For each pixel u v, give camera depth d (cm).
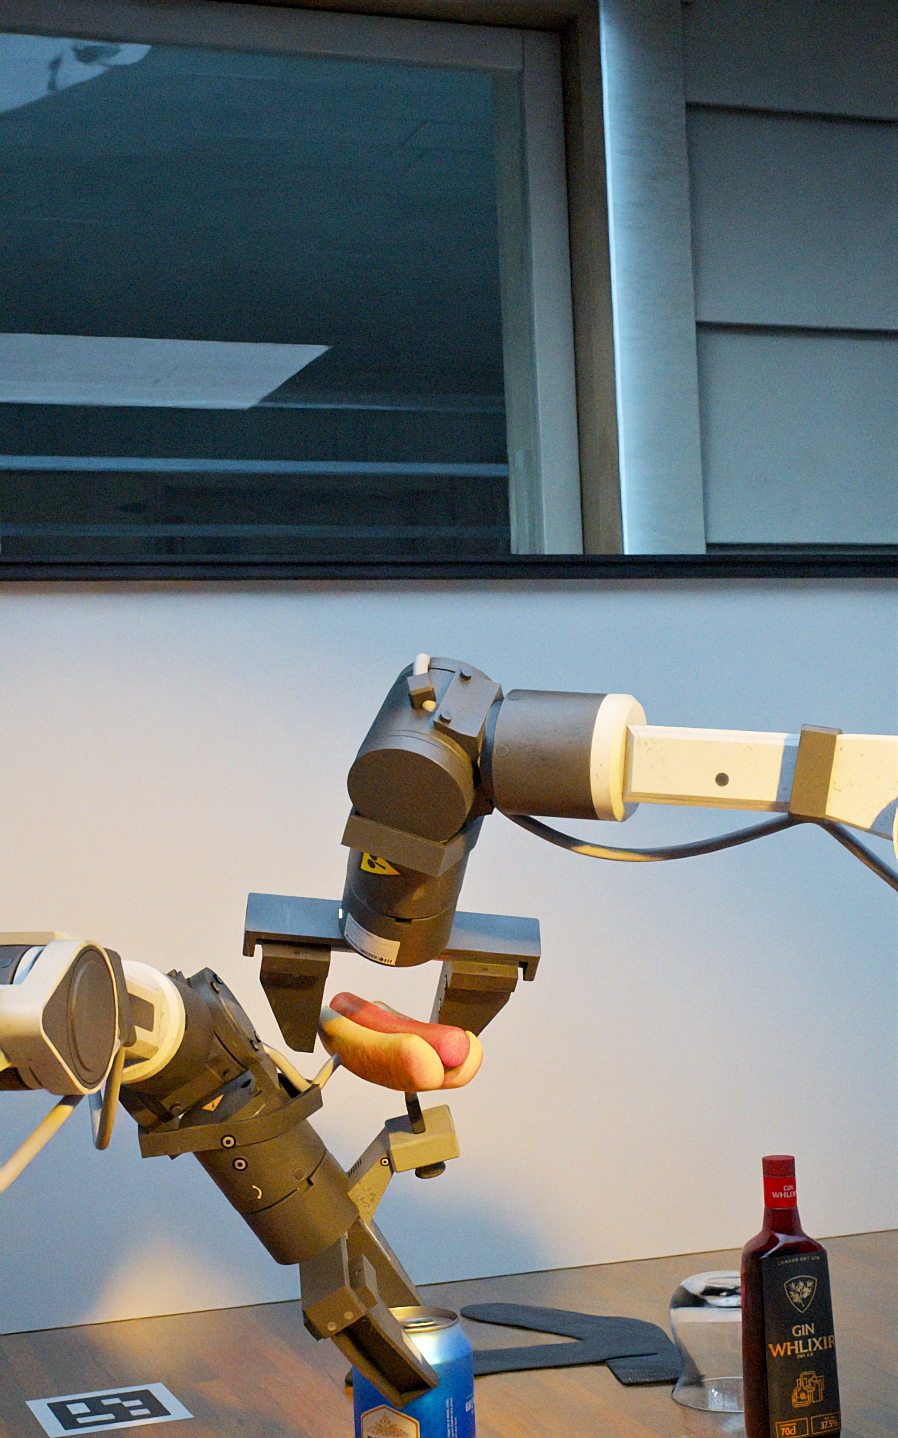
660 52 202.1
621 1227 182.3
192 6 191.4
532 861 181.4
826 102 208.5
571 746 92.6
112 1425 139.0
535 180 201.9
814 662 191.2
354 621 177.4
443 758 93.7
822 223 208.3
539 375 201.0
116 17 189.0
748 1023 187.2
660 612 186.5
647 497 199.2
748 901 187.8
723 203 204.9
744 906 187.7
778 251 206.3
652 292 200.5
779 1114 187.7
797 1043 188.6
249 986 172.9
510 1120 179.5
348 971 175.6
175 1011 99.7
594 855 97.1
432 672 97.5
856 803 88.6
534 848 181.5
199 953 171.7
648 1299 168.1
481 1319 163.1
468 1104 178.4
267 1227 109.4
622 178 200.1
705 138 205.1
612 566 183.6
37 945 86.2
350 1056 109.1
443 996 108.7
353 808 97.5
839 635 192.2
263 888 173.7
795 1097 188.3
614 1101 182.7
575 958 182.2
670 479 200.1
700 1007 185.8
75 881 168.8
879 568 191.6
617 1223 182.2
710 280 203.4
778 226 206.6
